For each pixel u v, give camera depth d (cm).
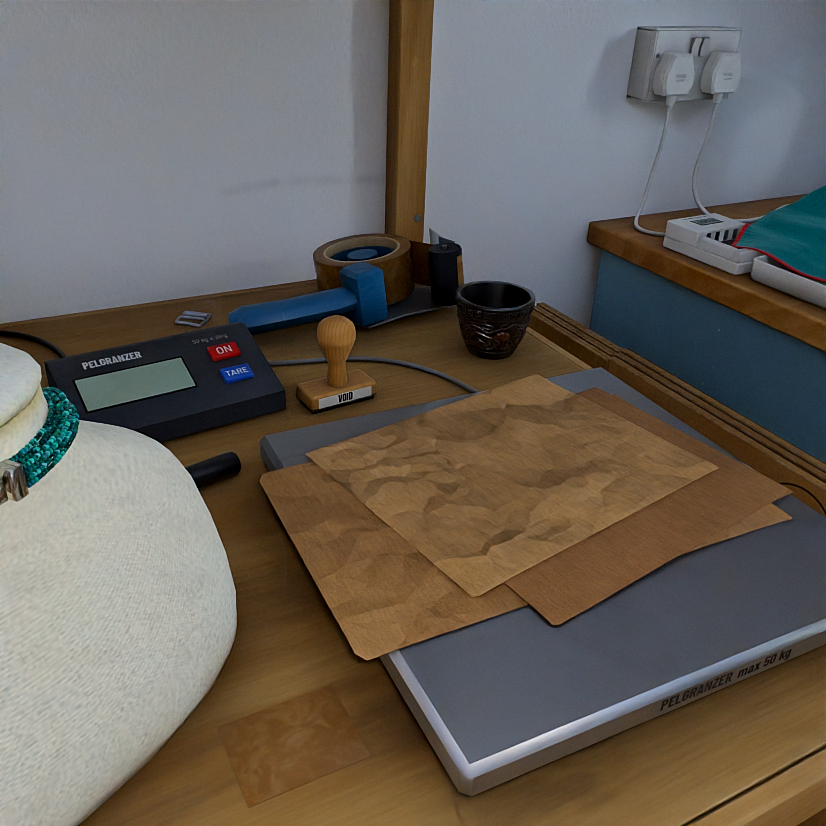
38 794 32.1
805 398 87.9
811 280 86.7
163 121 80.8
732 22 108.7
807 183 130.5
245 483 57.9
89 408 60.1
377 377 73.1
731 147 119.0
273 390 65.7
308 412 67.1
